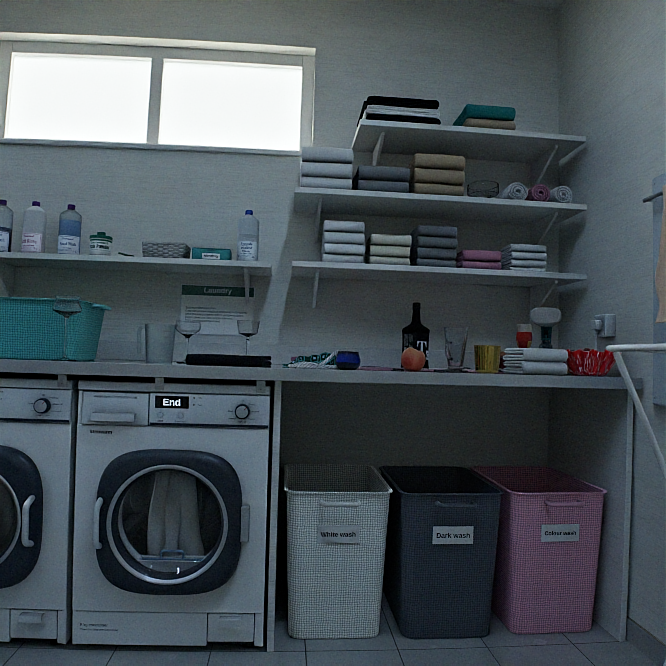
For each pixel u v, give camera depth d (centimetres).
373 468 232.0
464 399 249.6
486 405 250.3
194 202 243.2
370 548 190.4
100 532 171.0
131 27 244.0
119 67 252.4
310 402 243.9
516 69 258.0
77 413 181.6
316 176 223.2
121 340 236.6
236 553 174.8
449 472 239.7
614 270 210.8
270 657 176.1
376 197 220.2
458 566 191.7
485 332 251.6
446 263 227.3
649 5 190.3
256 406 180.6
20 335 185.3
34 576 173.2
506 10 258.9
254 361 187.4
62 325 186.6
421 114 224.4
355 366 184.6
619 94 209.2
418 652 181.8
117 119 251.4
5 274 227.6
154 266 226.0
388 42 253.4
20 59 248.8
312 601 188.7
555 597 195.7
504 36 258.2
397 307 248.8
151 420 177.7
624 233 204.8
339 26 251.8
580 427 224.0
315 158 222.0
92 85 251.1
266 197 245.9
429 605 190.8
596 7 225.8
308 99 256.4
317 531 188.6
